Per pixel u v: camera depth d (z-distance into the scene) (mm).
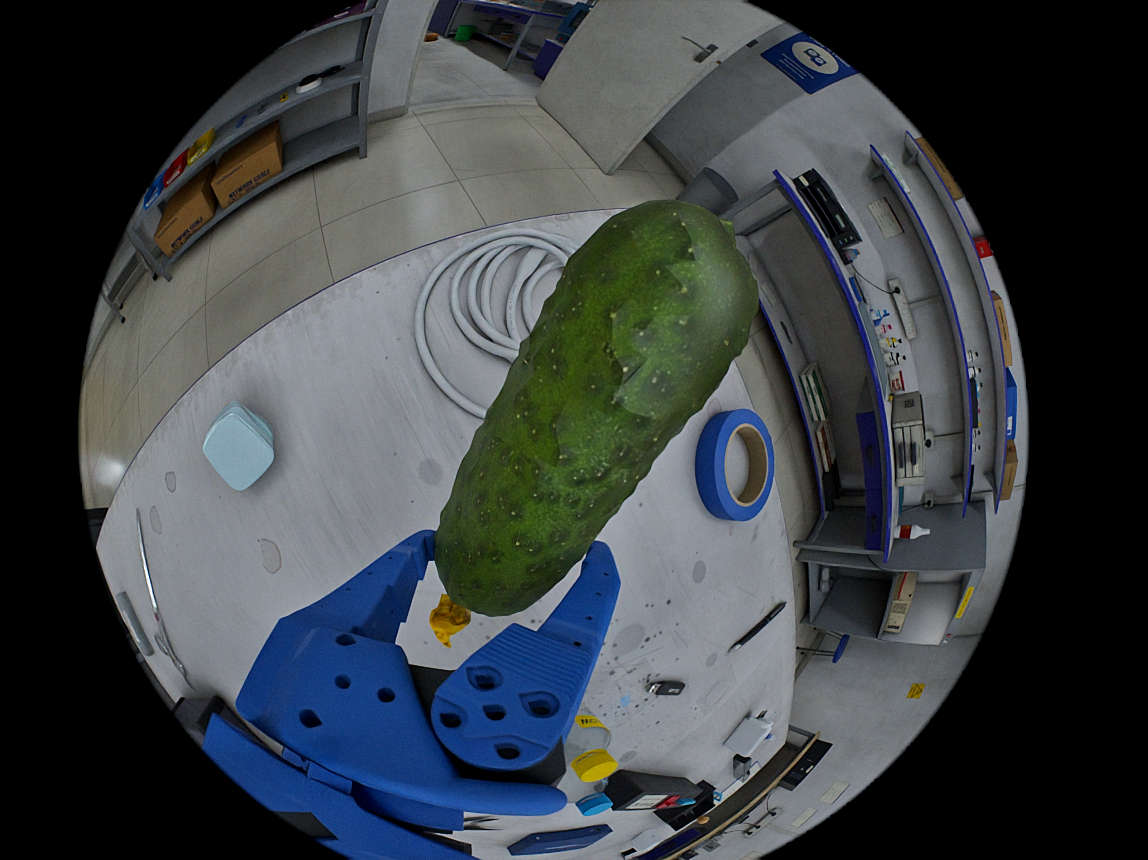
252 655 117
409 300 203
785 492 1553
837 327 1260
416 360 203
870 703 659
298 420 168
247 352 151
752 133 921
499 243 218
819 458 1506
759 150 982
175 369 505
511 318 222
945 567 454
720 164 1269
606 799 124
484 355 220
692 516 275
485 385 219
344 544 172
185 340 528
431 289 209
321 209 784
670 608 259
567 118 1177
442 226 971
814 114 471
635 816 219
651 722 243
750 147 1013
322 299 177
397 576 79
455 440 208
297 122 484
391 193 898
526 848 121
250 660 114
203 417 130
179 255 424
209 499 127
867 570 1439
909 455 759
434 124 976
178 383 517
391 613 73
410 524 191
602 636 65
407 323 202
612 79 782
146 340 371
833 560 1313
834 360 1377
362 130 666
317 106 474
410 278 204
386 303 197
